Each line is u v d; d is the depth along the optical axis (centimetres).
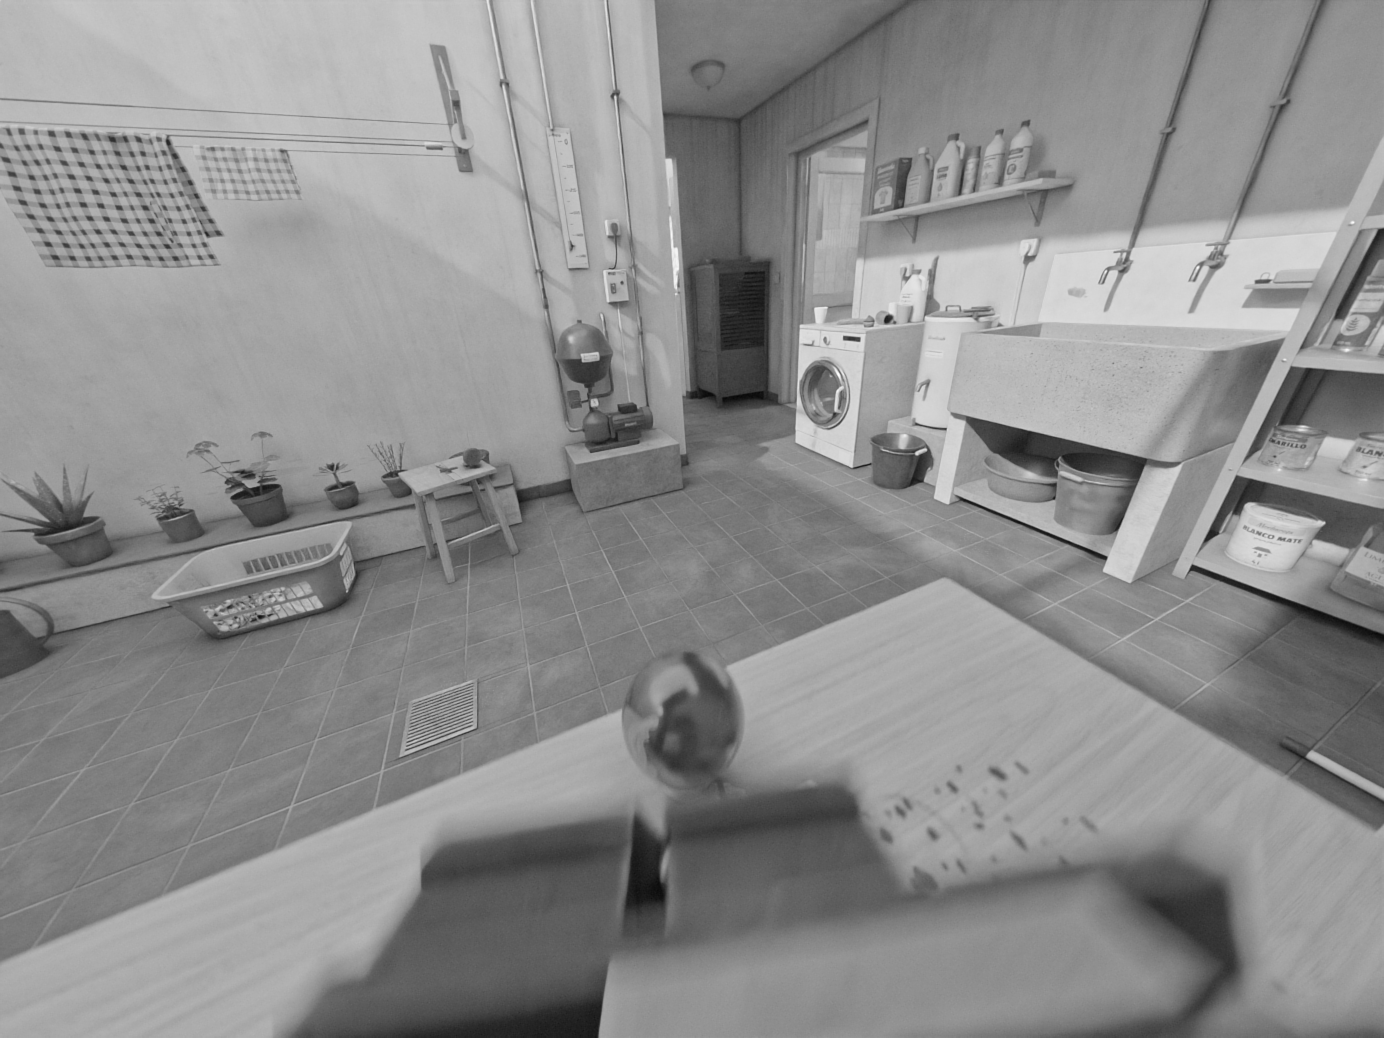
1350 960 18.3
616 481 251.2
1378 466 133.0
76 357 175.5
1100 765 26.0
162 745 129.8
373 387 218.6
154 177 131.2
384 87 182.9
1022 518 200.2
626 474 252.1
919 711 29.9
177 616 186.2
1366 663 129.3
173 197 134.3
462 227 210.0
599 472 245.0
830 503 241.7
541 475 268.8
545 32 196.9
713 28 258.4
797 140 343.0
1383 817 94.6
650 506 252.3
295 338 200.1
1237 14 148.8
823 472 280.7
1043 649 34.0
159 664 160.7
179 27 157.2
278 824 107.6
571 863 5.1
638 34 210.6
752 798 5.5
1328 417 150.0
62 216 127.3
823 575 183.7
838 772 5.9
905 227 267.7
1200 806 23.7
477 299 222.9
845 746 28.0
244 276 186.3
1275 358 146.0
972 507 227.8
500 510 204.1
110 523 197.4
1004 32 208.6
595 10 201.1
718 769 22.3
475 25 187.2
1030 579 173.1
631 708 23.2
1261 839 22.2
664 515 241.2
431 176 198.9
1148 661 134.7
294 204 184.6
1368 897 20.0
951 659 33.7
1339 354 131.3
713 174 412.8
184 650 167.0
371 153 177.0
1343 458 149.1
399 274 206.8
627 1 204.5
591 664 147.8
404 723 131.4
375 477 233.1
